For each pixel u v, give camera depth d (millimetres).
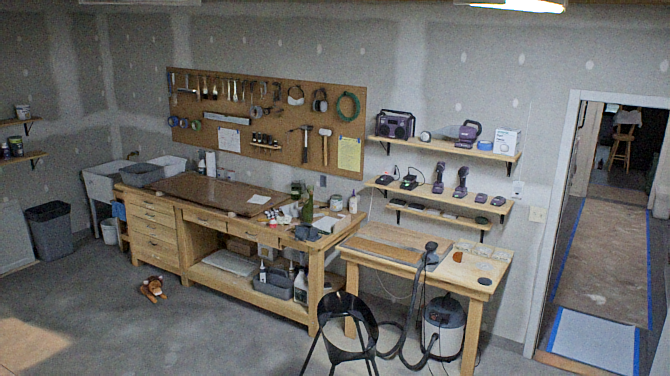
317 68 4134
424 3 3527
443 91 3633
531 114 3360
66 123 5243
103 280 4810
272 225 3908
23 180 4963
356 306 3039
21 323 4118
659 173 6789
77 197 5515
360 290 4552
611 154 8801
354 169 4187
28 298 4475
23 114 4689
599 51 3050
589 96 3133
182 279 4738
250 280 4481
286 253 4899
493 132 3526
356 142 4105
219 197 4386
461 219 3763
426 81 3679
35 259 5134
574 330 4208
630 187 7873
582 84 3149
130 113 5557
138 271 4993
